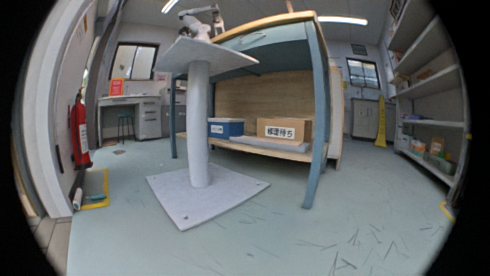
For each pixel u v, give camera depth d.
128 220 0.324
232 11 1.961
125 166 0.836
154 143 1.765
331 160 1.125
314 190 0.484
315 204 0.529
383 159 0.904
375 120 1.748
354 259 0.150
